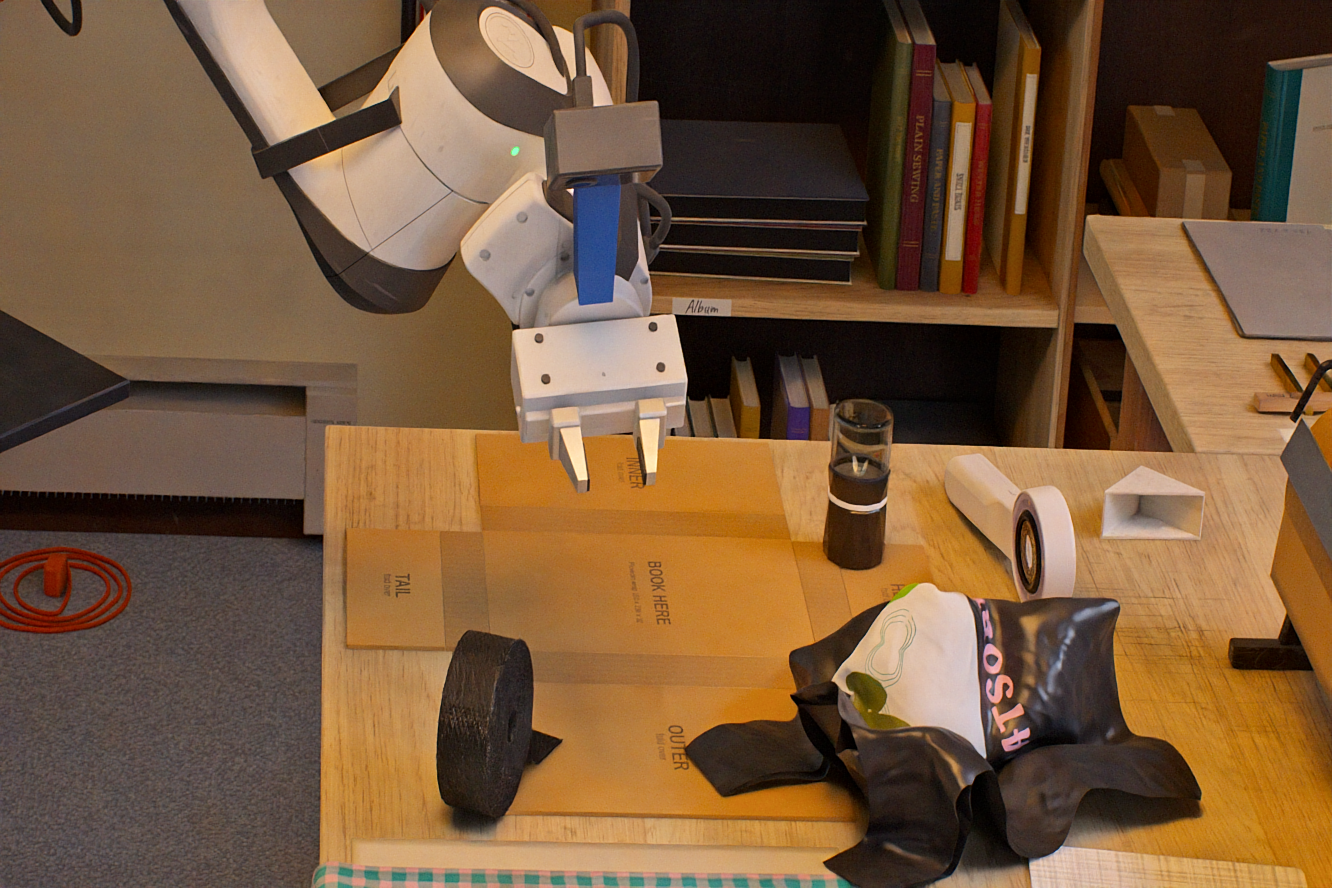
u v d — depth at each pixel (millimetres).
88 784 4052
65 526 4571
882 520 2484
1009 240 4259
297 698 4255
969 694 2226
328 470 2565
